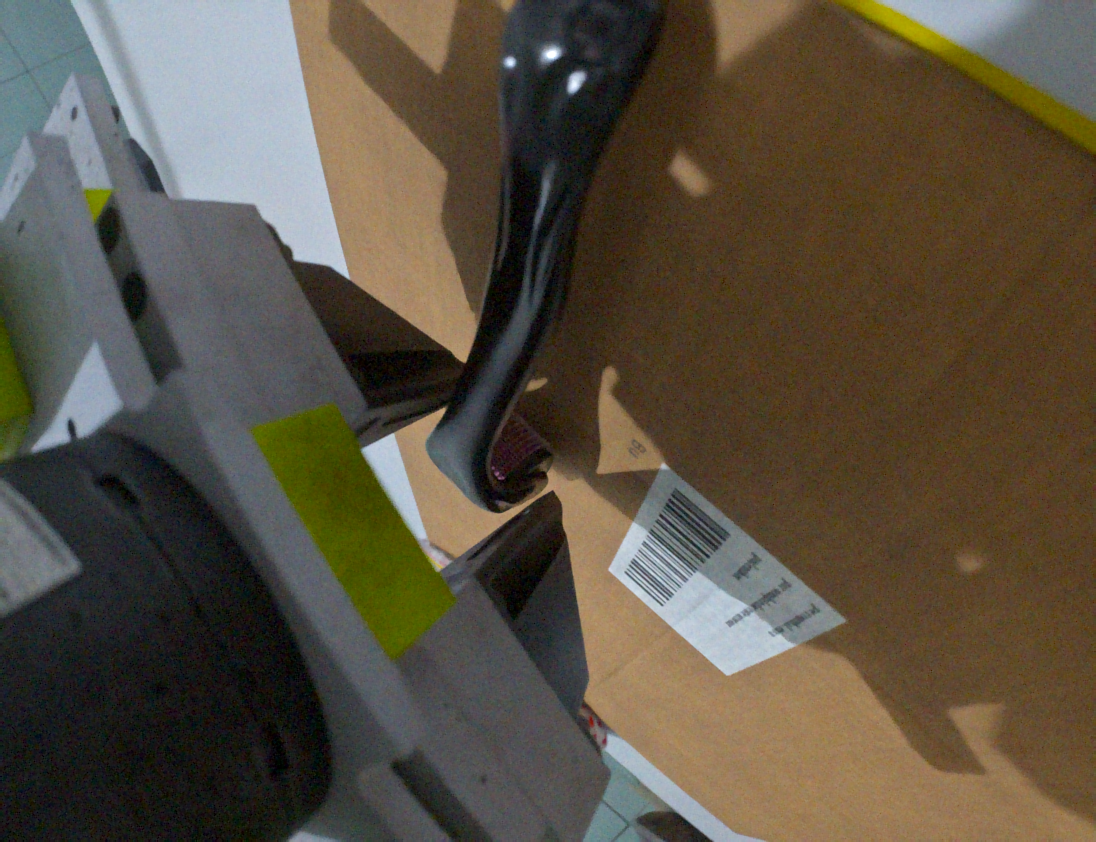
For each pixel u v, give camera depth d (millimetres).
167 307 70
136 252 69
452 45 90
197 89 212
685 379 104
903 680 107
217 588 50
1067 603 64
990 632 80
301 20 116
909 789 132
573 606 125
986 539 72
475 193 114
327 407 72
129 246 69
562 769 86
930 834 138
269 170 205
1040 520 62
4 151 1430
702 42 61
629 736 362
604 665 279
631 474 140
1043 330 50
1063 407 53
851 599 105
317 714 55
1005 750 92
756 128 64
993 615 78
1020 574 69
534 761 82
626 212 89
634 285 98
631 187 85
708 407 104
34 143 61
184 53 198
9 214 65
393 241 155
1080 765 78
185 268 76
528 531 128
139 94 306
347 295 115
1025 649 75
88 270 62
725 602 145
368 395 101
